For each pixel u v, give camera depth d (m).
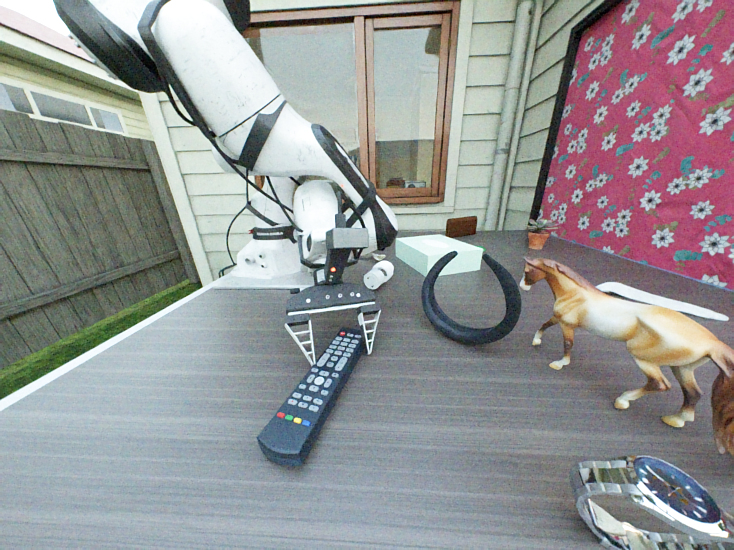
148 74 0.280
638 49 0.732
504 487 0.204
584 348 0.368
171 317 0.493
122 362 0.366
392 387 0.307
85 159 1.877
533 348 0.371
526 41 1.293
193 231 1.846
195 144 1.630
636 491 0.145
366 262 0.810
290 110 0.324
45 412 0.286
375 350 0.377
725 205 0.545
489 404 0.280
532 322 0.440
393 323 0.449
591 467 0.167
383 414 0.271
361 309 0.371
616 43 0.802
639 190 0.731
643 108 0.719
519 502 0.194
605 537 0.167
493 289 0.580
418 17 1.348
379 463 0.224
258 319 0.476
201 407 0.287
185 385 0.320
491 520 0.184
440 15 1.341
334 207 0.409
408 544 0.173
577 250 0.879
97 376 0.340
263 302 0.547
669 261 0.654
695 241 0.599
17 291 1.549
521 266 0.731
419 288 0.597
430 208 1.712
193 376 0.335
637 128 0.736
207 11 0.242
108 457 0.235
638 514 0.185
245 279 0.661
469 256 0.681
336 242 0.249
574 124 0.984
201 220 1.838
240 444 0.244
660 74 0.674
